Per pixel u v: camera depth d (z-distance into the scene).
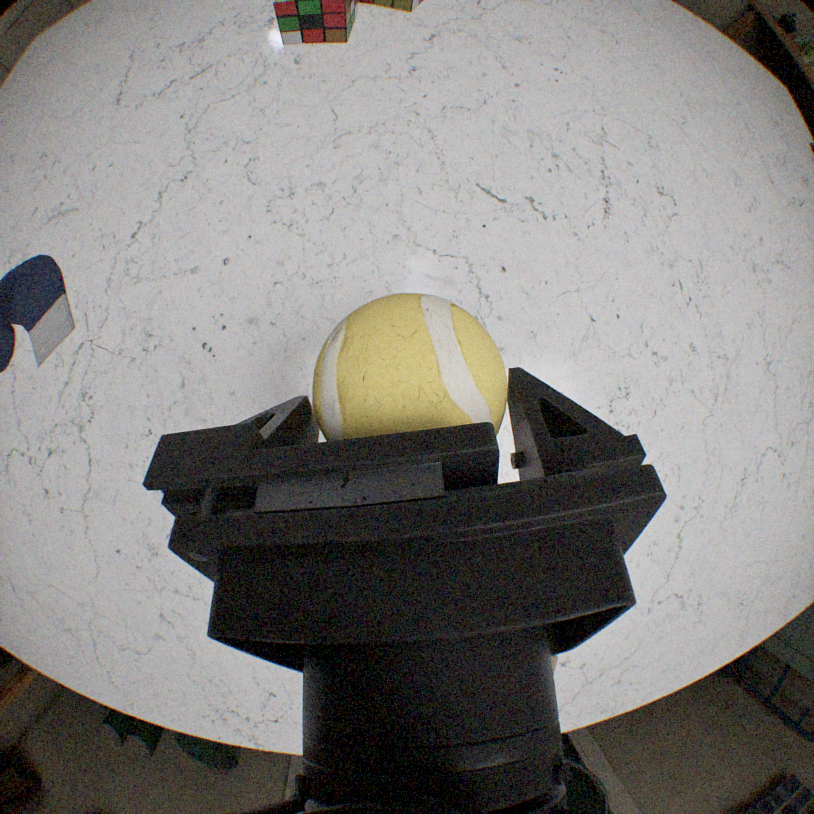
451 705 0.051
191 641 0.311
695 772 0.652
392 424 0.109
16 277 0.257
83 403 0.285
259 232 0.289
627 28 0.294
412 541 0.069
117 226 0.274
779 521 0.370
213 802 0.672
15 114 0.217
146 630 0.306
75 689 0.302
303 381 0.303
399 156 0.293
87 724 0.768
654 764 0.796
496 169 0.301
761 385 0.346
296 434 0.122
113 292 0.280
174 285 0.286
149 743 0.762
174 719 0.317
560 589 0.059
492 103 0.295
